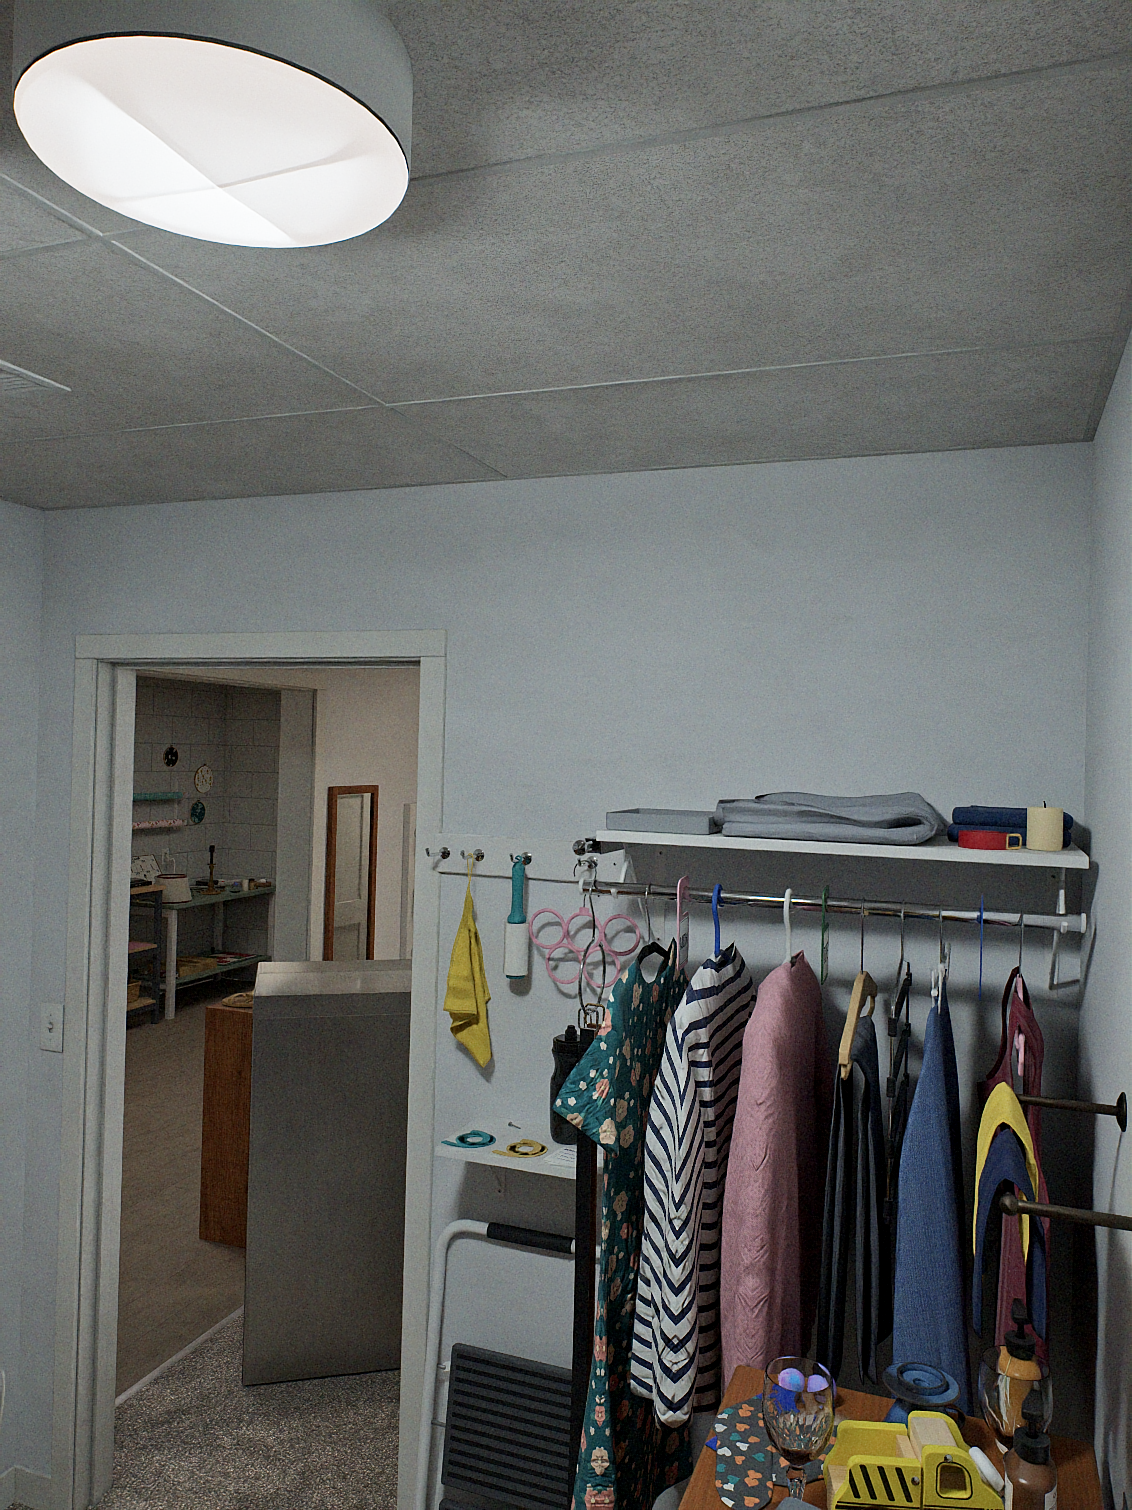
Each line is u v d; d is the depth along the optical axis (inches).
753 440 75.65
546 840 85.94
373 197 36.14
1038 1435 43.26
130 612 101.34
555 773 86.41
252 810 334.84
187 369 64.32
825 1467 45.77
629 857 75.47
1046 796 73.98
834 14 32.11
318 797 148.74
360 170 34.35
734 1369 58.79
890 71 34.70
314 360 62.23
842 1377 78.10
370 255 48.72
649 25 32.82
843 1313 66.26
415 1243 89.51
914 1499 43.24
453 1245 88.92
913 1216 58.99
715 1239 63.98
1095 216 43.51
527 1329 86.57
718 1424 52.17
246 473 88.80
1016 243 45.95
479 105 37.13
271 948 326.50
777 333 56.42
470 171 41.18
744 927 81.01
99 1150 103.99
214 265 50.17
